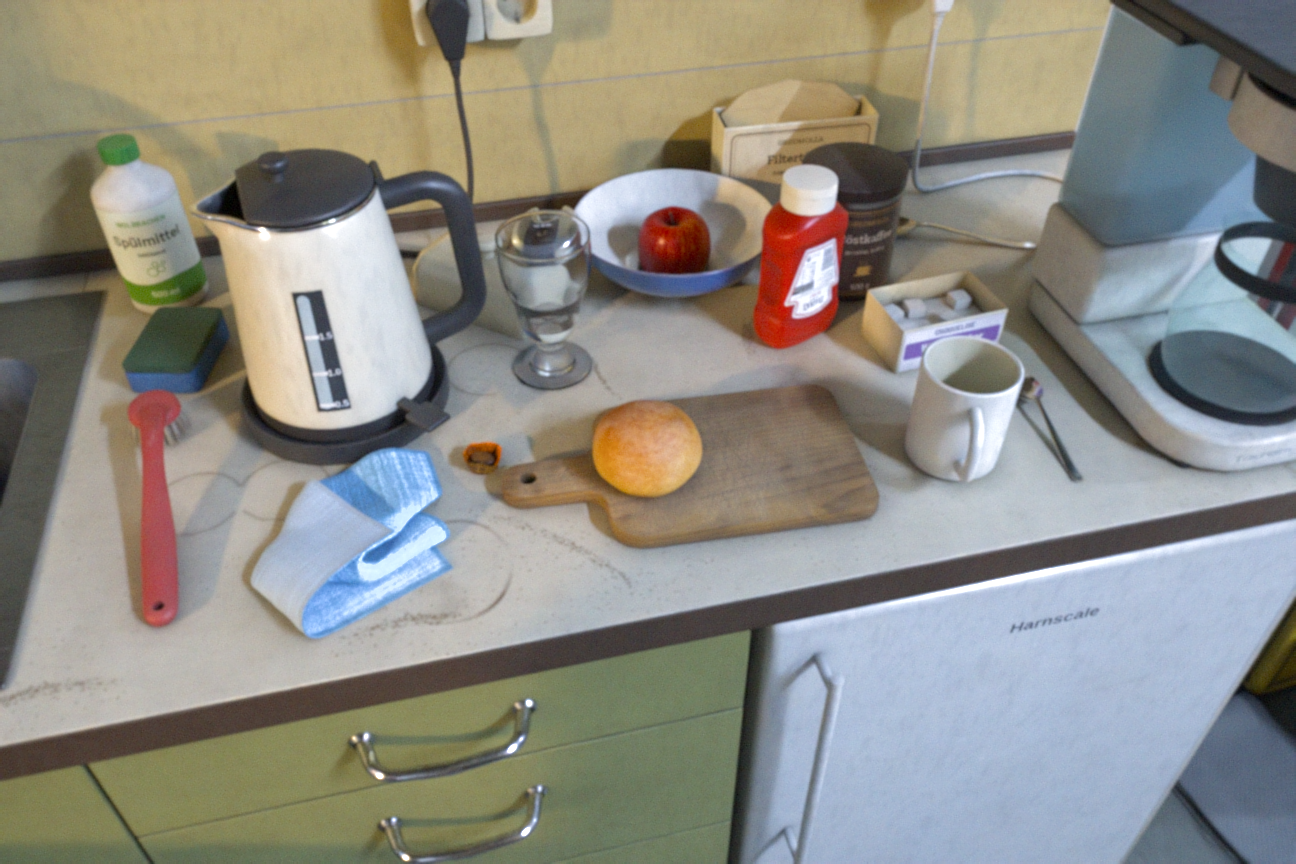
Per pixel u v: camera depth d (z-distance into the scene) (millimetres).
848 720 979
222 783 815
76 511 852
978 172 1271
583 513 849
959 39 1185
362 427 884
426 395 927
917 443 871
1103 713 1096
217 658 744
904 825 1159
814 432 897
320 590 788
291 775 830
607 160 1178
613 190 1120
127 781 786
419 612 774
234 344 1018
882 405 948
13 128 1006
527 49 1075
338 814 882
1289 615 1655
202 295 1069
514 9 1016
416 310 905
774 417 912
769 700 926
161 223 996
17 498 859
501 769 896
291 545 795
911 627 901
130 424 900
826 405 924
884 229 1021
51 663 741
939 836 1201
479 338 1024
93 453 903
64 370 984
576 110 1131
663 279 986
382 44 1037
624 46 1097
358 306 826
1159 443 890
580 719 875
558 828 985
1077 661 1010
